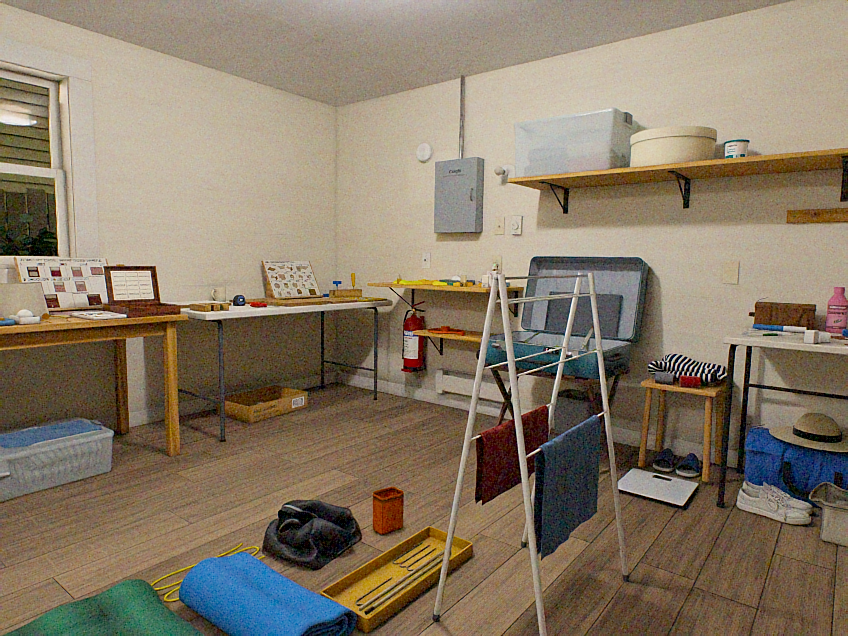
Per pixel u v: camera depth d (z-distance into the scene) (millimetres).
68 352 3045
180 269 3514
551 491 1453
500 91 3510
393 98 4058
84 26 2953
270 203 4011
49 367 2978
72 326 2404
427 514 2247
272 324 4107
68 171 3011
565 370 2625
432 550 1949
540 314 3330
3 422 2834
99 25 2937
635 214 3048
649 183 2991
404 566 1844
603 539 2066
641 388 3096
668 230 2948
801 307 2484
